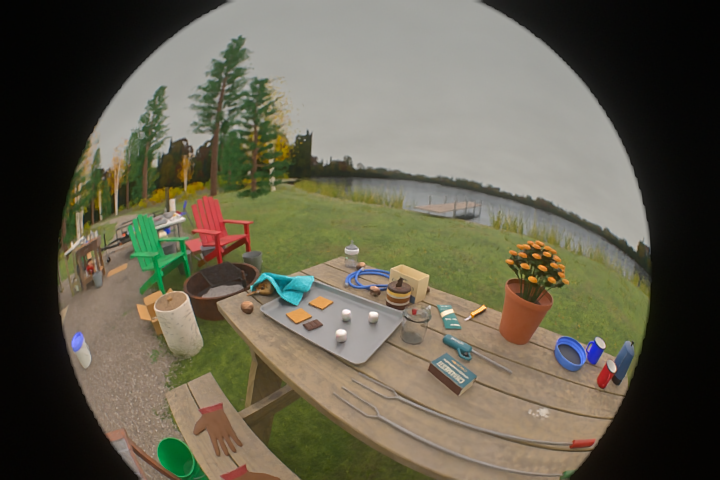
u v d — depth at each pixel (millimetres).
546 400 381
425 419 422
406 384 524
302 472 784
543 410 354
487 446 319
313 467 824
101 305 1545
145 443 519
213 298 1769
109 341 1121
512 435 324
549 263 552
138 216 1863
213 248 3285
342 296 901
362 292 954
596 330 1523
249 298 857
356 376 549
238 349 1586
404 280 889
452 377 495
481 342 661
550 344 596
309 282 923
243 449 532
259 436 833
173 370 1211
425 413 437
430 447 350
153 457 463
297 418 1116
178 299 1366
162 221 2478
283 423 1066
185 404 624
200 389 725
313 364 579
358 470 825
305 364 576
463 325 752
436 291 983
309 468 815
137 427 586
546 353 559
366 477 784
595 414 210
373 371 567
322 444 969
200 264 2906
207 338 1632
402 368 576
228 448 515
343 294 898
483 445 325
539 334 662
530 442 276
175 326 1259
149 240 2078
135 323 1532
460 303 891
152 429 664
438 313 824
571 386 383
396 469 824
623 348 265
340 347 644
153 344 1375
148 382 999
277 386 858
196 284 2204
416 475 774
